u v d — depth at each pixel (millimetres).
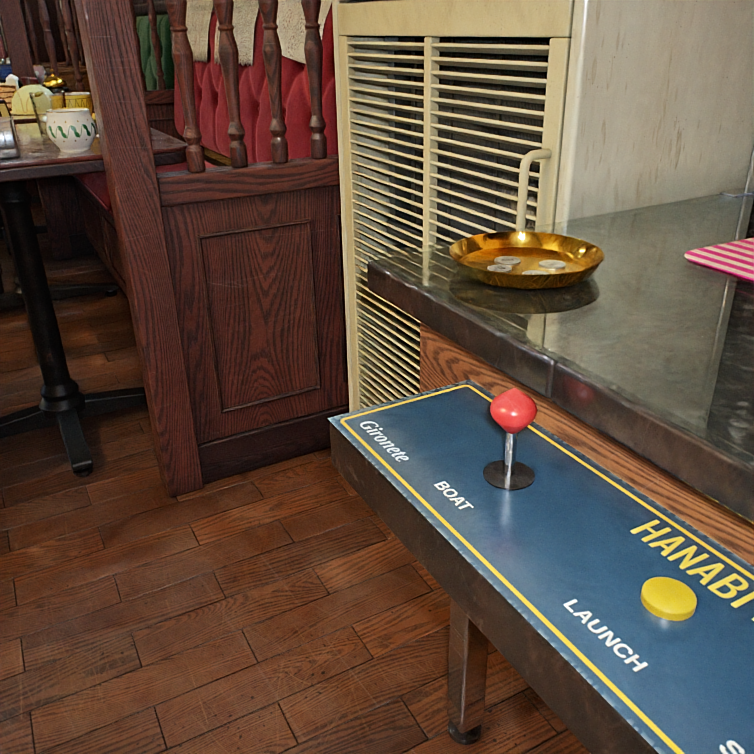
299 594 1175
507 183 868
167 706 987
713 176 880
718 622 380
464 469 515
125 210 1177
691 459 390
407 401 609
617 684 346
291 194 1327
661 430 404
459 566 440
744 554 422
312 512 1372
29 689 1017
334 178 1340
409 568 1226
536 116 806
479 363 625
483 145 1091
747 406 415
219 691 1007
